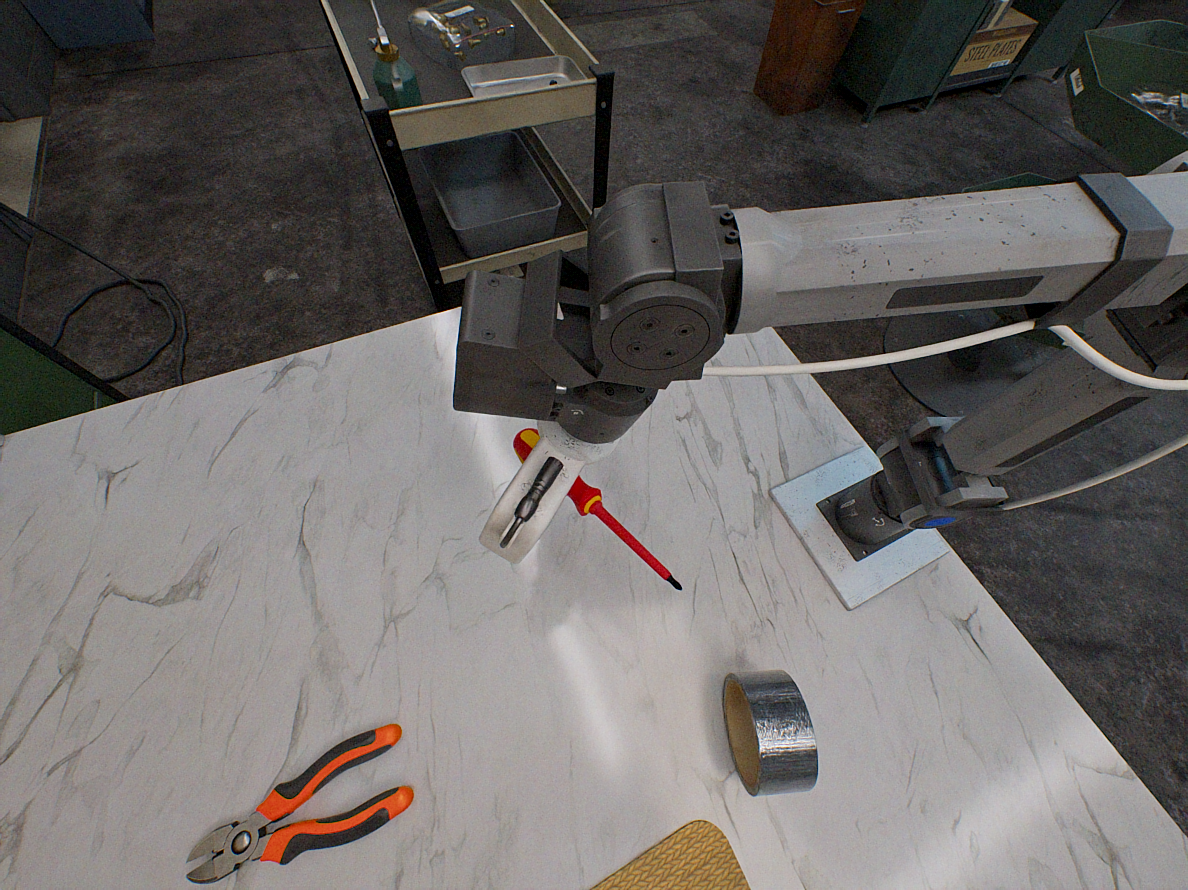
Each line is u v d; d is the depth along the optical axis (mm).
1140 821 451
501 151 1378
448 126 902
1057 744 478
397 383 638
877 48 2399
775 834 427
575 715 462
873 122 2650
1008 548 1435
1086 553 1445
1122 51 1083
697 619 514
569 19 3035
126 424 581
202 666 461
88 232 1823
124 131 2148
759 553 555
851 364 232
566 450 328
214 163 2080
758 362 699
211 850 390
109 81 2337
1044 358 1839
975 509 411
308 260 1829
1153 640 1328
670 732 460
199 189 1989
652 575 534
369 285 1787
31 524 516
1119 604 1372
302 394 619
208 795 414
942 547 564
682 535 560
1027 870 427
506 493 296
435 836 410
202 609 486
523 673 477
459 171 1367
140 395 1491
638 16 3128
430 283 1165
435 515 551
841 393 1685
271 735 438
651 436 624
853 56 2523
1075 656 1292
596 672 482
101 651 461
